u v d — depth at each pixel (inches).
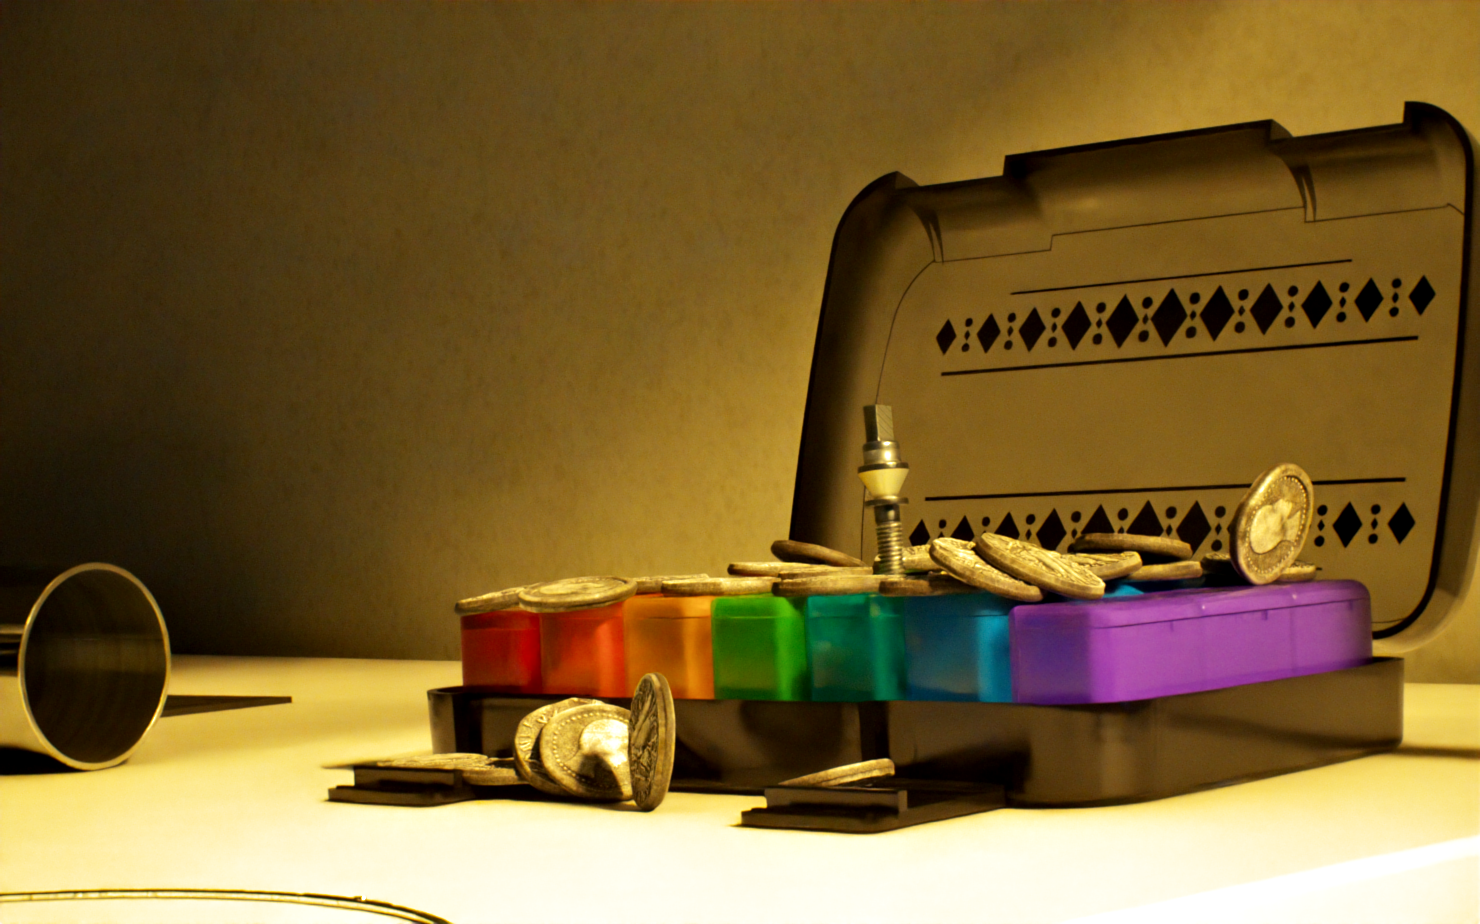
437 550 44.84
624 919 15.33
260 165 48.50
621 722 21.97
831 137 37.92
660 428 40.69
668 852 18.22
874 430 22.70
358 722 30.96
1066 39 34.76
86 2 52.93
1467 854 17.10
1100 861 16.88
